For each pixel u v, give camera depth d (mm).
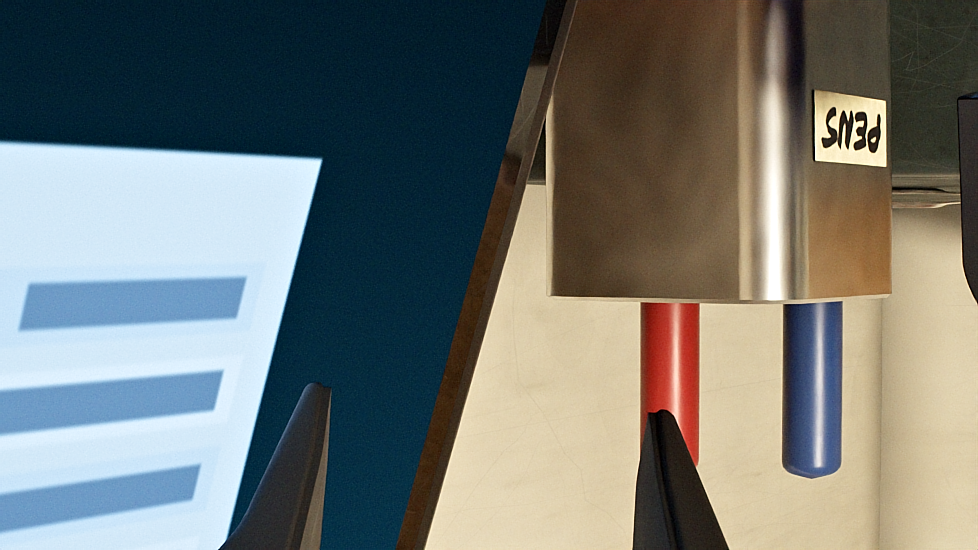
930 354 1202
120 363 211
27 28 181
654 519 209
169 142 205
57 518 210
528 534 748
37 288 195
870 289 433
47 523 209
